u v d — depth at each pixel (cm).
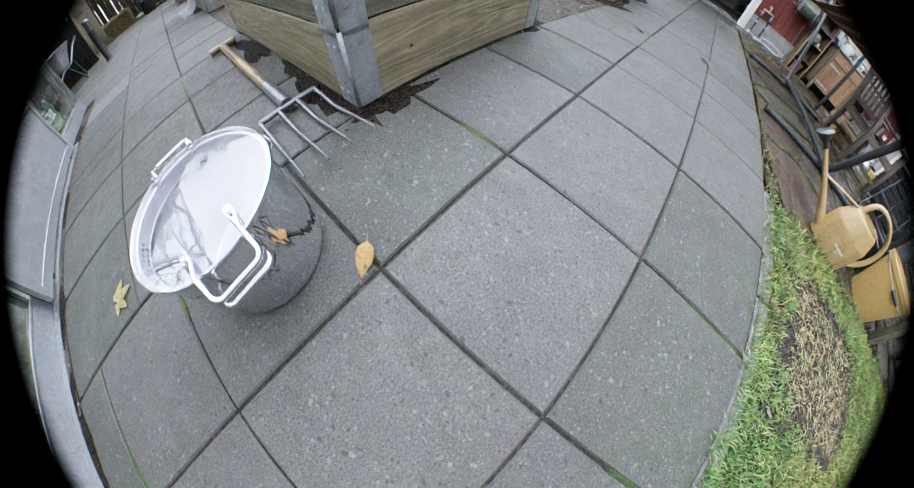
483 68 65.3
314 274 40.0
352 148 51.0
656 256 44.5
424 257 42.2
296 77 62.3
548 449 31.3
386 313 38.4
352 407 32.6
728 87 85.5
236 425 29.2
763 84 105.9
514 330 38.2
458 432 32.1
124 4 165.1
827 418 26.9
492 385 34.9
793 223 51.3
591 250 44.1
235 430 28.8
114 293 34.1
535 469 30.1
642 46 86.2
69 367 23.8
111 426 22.5
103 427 21.7
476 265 42.1
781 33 174.1
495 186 48.5
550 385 35.0
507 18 68.4
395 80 57.4
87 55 104.1
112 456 19.7
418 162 49.9
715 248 46.3
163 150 51.1
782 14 153.2
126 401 26.0
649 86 71.2
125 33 163.0
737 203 52.5
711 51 108.0
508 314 39.1
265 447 28.9
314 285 39.3
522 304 39.8
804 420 28.4
